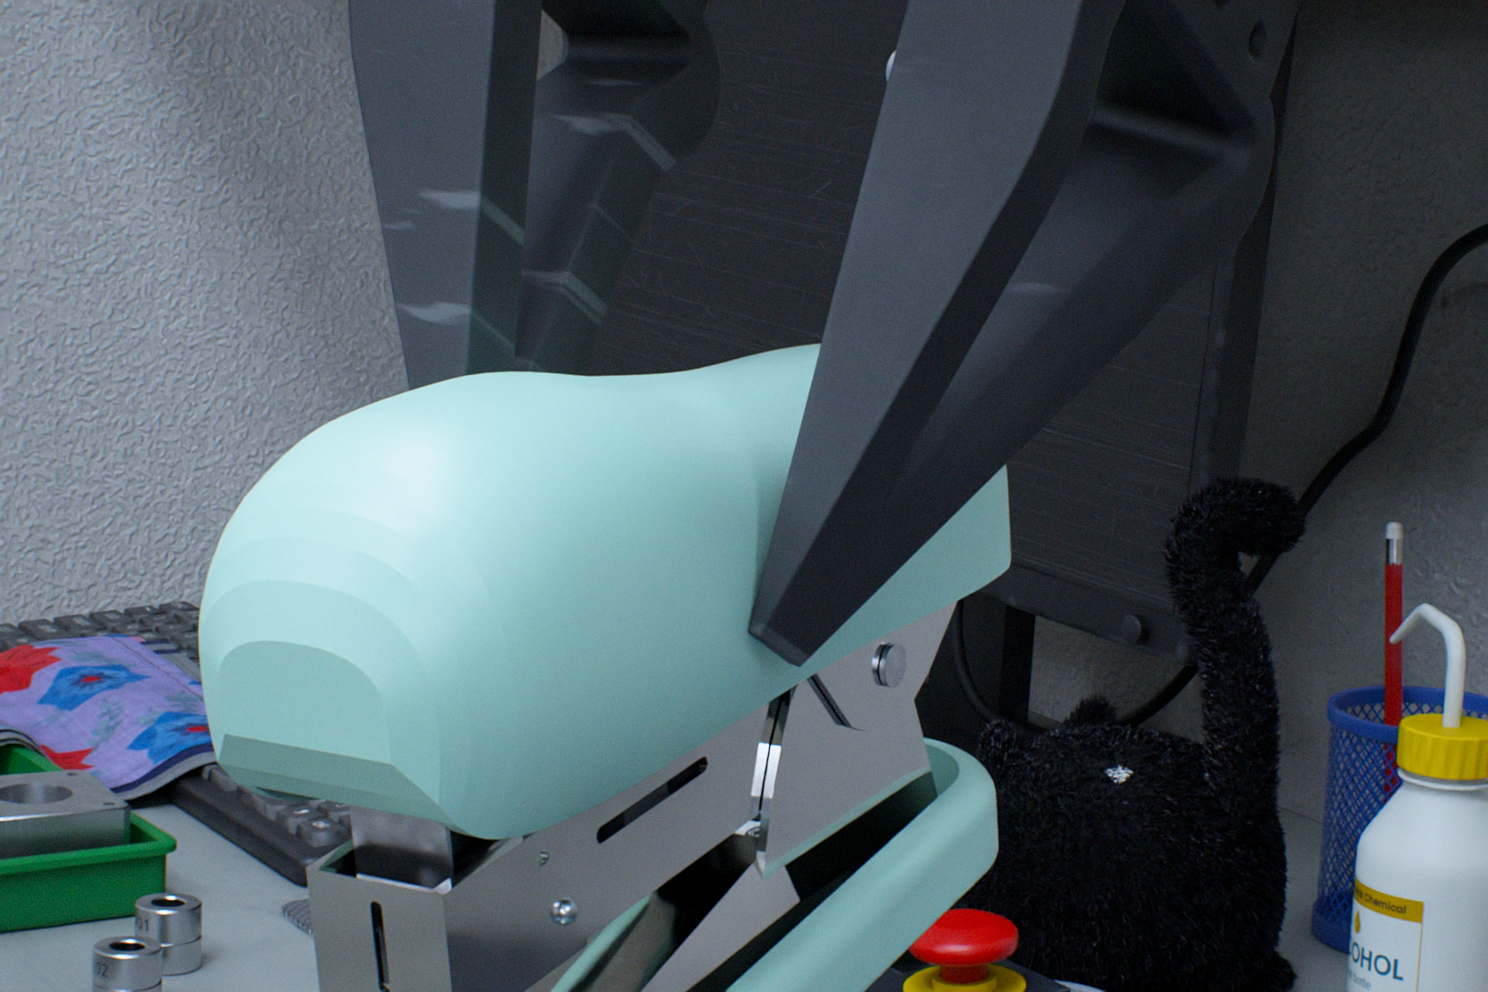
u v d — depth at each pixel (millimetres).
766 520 379
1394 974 1361
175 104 2083
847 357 370
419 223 396
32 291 2058
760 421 386
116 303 2086
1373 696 1547
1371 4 1697
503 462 346
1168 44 379
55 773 1525
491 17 392
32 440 2073
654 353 1875
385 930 357
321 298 2153
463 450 346
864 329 369
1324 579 1748
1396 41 1684
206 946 1443
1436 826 1355
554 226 415
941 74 366
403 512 340
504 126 396
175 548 2132
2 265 2046
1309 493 1711
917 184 367
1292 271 1755
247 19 2098
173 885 1522
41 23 2033
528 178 401
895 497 380
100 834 1476
